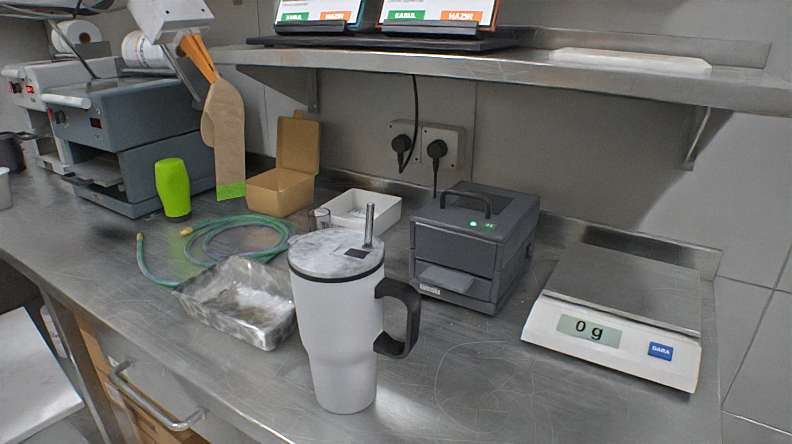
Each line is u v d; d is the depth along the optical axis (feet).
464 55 2.124
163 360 1.988
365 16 3.227
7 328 2.381
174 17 2.357
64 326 3.146
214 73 2.494
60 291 2.494
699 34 2.218
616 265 2.376
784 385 2.584
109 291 2.486
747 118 2.234
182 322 2.247
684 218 2.585
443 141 3.119
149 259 2.827
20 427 1.780
